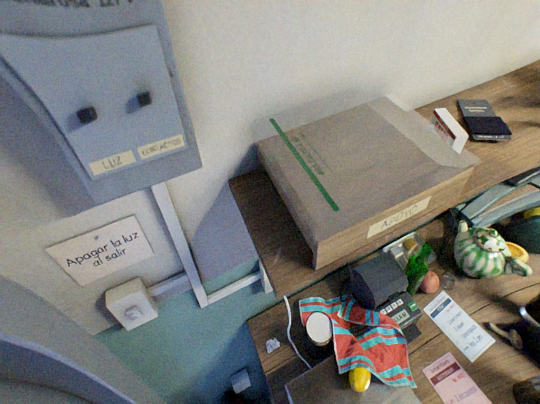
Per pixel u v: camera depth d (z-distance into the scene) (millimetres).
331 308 932
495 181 531
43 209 427
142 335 725
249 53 429
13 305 392
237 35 406
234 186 535
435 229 1116
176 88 335
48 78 275
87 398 637
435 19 552
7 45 257
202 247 633
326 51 486
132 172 372
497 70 744
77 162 333
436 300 937
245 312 900
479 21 610
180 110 352
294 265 425
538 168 1002
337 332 766
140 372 826
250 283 786
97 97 300
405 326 825
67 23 262
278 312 932
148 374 854
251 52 429
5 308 383
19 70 267
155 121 342
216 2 370
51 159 391
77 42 268
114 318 639
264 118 508
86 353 504
